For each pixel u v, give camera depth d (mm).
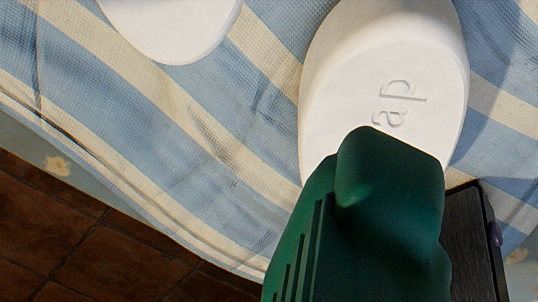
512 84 279
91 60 242
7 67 238
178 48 205
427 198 99
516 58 272
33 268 1635
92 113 255
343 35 224
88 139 261
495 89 279
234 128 270
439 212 99
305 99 238
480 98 280
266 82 260
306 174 249
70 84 246
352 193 96
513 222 322
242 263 314
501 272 284
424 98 241
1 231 1549
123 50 243
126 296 1739
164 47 205
